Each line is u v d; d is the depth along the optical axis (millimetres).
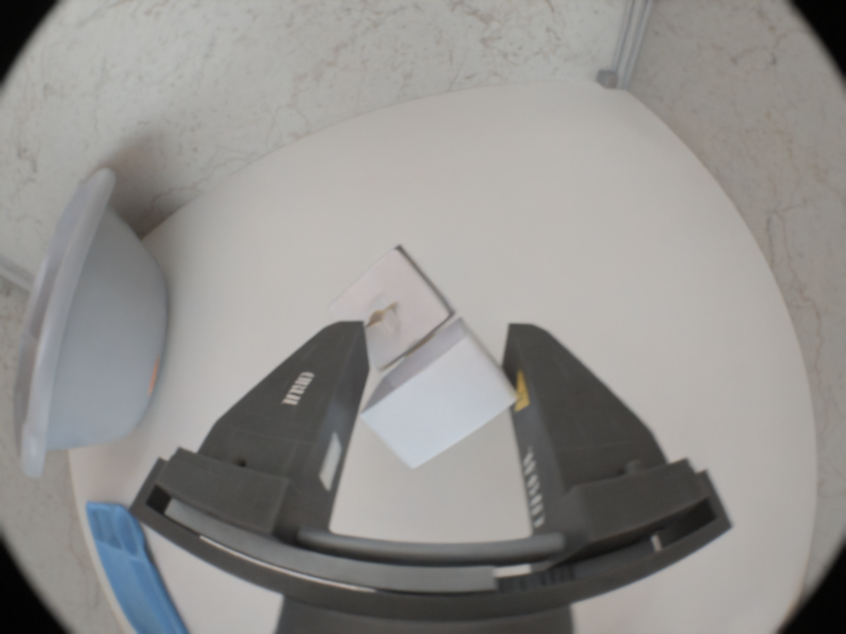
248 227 285
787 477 92
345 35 218
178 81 174
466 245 237
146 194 280
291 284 248
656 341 187
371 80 288
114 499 182
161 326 226
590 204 238
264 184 309
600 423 64
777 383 138
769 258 178
